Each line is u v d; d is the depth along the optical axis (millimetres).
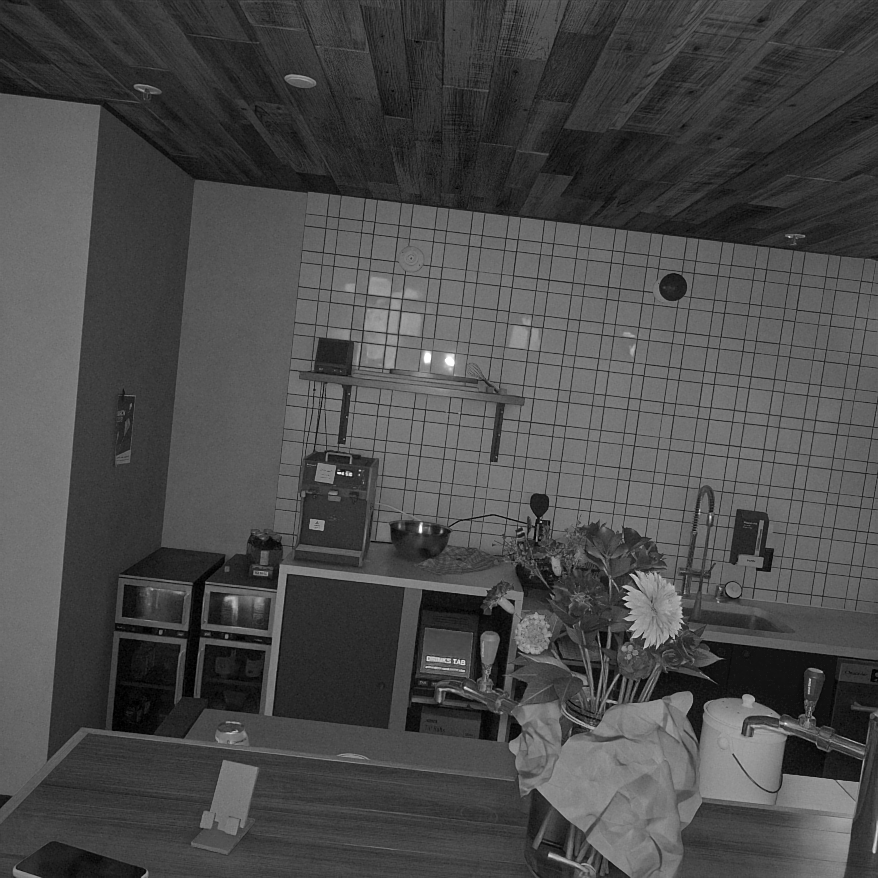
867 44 1717
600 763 1128
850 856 1363
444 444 4027
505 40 1925
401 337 3983
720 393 4011
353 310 3974
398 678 3457
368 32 1973
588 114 2361
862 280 3968
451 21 1855
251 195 3934
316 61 2200
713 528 4066
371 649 3446
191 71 2397
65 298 2886
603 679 1267
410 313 3974
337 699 3464
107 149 2925
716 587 4025
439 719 3814
